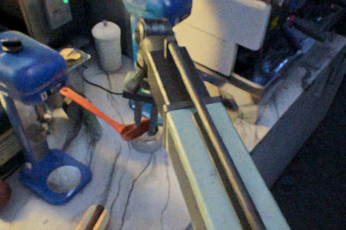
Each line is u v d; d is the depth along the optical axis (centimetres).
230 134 56.3
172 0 97.7
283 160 195.9
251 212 44.2
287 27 136.2
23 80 76.0
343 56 170.2
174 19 100.1
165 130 62.3
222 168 51.6
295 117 166.4
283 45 135.2
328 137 249.8
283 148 179.4
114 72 146.7
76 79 130.4
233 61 122.8
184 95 63.1
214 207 47.8
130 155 119.0
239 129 127.8
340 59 184.4
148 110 129.8
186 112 59.2
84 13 150.8
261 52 125.0
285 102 137.3
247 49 133.3
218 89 141.4
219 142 51.3
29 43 82.3
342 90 281.3
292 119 163.2
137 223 103.2
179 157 55.3
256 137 125.5
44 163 110.8
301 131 197.6
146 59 74.6
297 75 147.8
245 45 115.0
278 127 148.4
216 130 52.9
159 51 71.3
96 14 151.2
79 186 108.6
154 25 78.3
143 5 100.6
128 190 110.2
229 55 121.0
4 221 103.4
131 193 109.6
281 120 136.7
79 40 155.1
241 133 126.5
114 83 142.3
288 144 185.1
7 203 107.0
